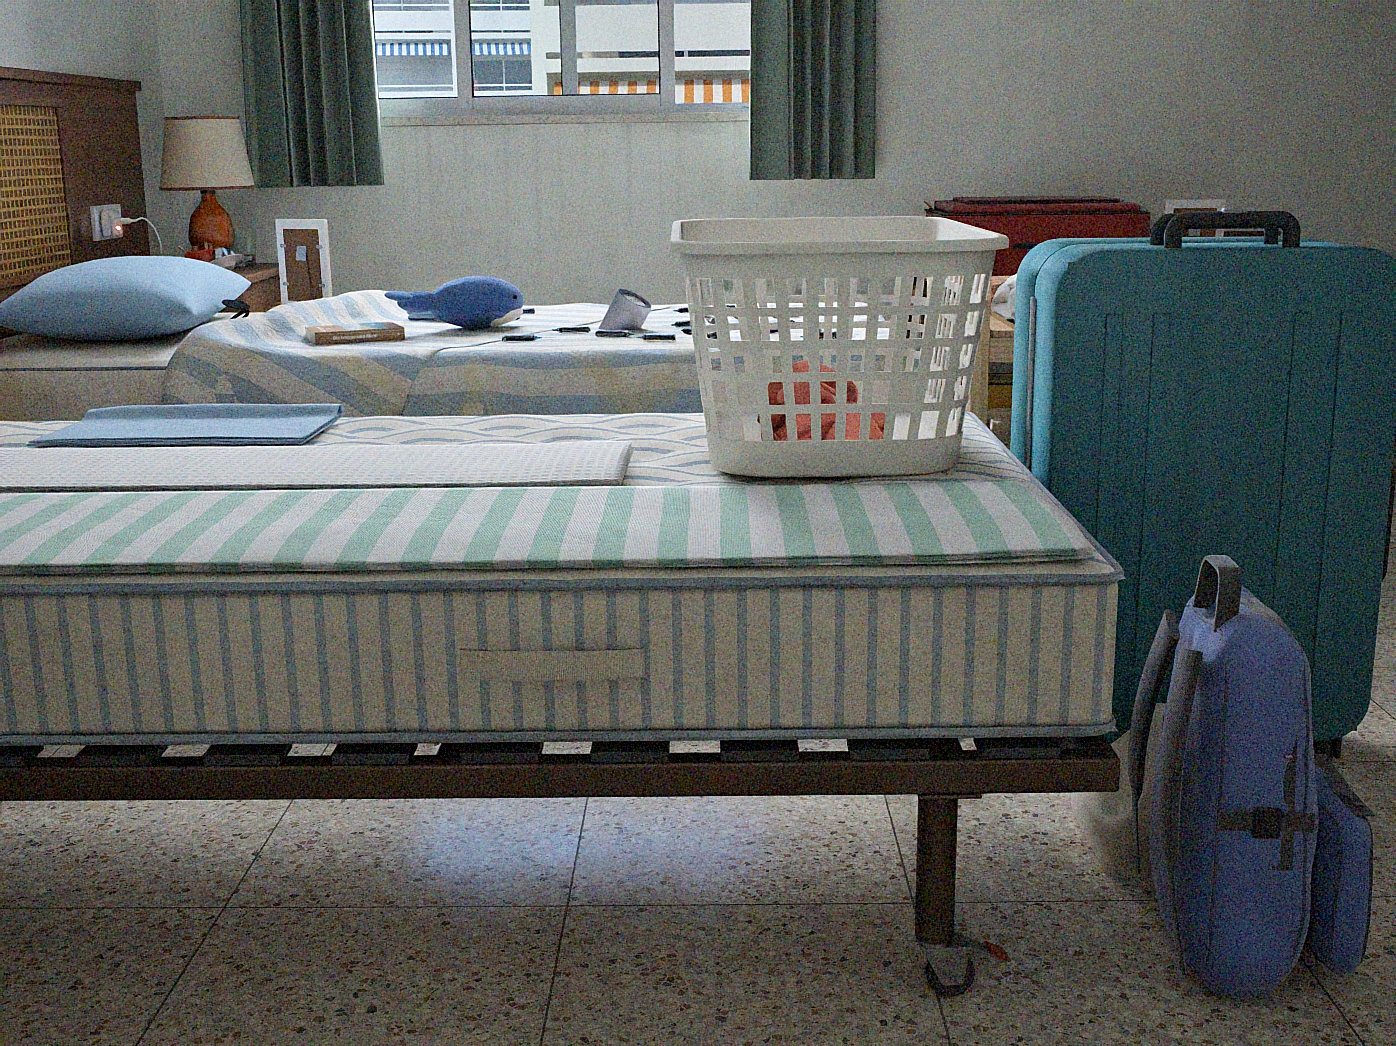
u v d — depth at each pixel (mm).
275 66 4175
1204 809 1524
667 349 2888
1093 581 1400
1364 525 2013
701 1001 1579
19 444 2076
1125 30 4291
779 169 4234
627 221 4426
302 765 1453
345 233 4440
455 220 4429
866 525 1503
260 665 1434
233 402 2875
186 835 1978
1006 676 1431
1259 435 1986
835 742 2261
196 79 4341
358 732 1454
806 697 1437
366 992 1603
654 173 4394
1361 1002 1556
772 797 2073
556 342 3022
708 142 4372
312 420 2140
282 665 1434
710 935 1712
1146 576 2028
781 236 2197
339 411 2227
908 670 1430
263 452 1902
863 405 1737
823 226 2195
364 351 2892
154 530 1519
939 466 1777
